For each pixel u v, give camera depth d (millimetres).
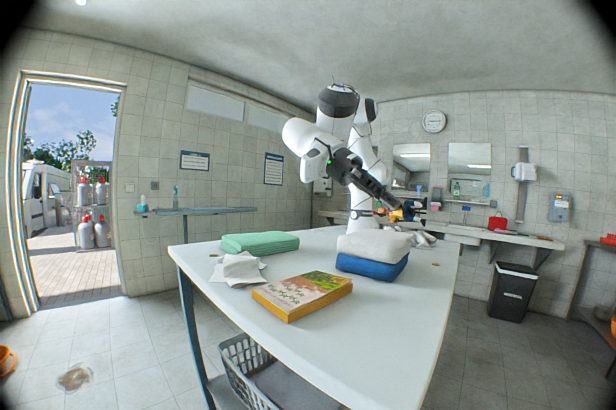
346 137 510
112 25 883
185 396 796
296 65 1887
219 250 646
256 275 453
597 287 1050
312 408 588
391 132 2568
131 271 1607
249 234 698
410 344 241
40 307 986
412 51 1444
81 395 549
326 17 1185
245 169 2503
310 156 401
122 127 1372
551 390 636
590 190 1103
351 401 170
